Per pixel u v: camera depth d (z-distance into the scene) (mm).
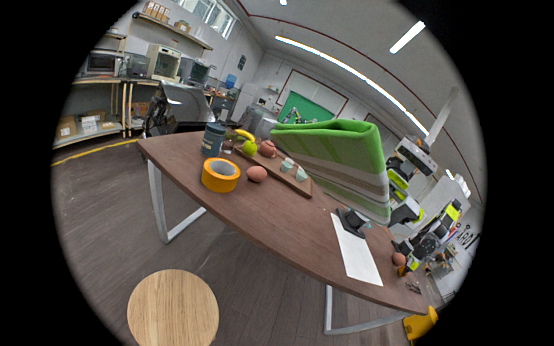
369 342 544
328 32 1563
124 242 544
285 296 788
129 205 731
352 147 87
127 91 1227
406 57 979
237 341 449
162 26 962
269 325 584
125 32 625
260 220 334
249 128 2761
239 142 732
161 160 324
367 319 751
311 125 124
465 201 902
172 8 854
